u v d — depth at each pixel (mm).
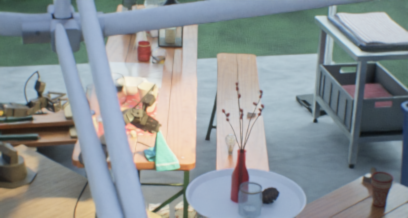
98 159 918
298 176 5186
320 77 5719
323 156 5443
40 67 6696
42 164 3931
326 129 5817
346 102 5294
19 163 3751
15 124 5159
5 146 3701
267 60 7005
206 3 1661
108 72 999
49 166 3916
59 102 3775
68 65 1297
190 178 5118
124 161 840
